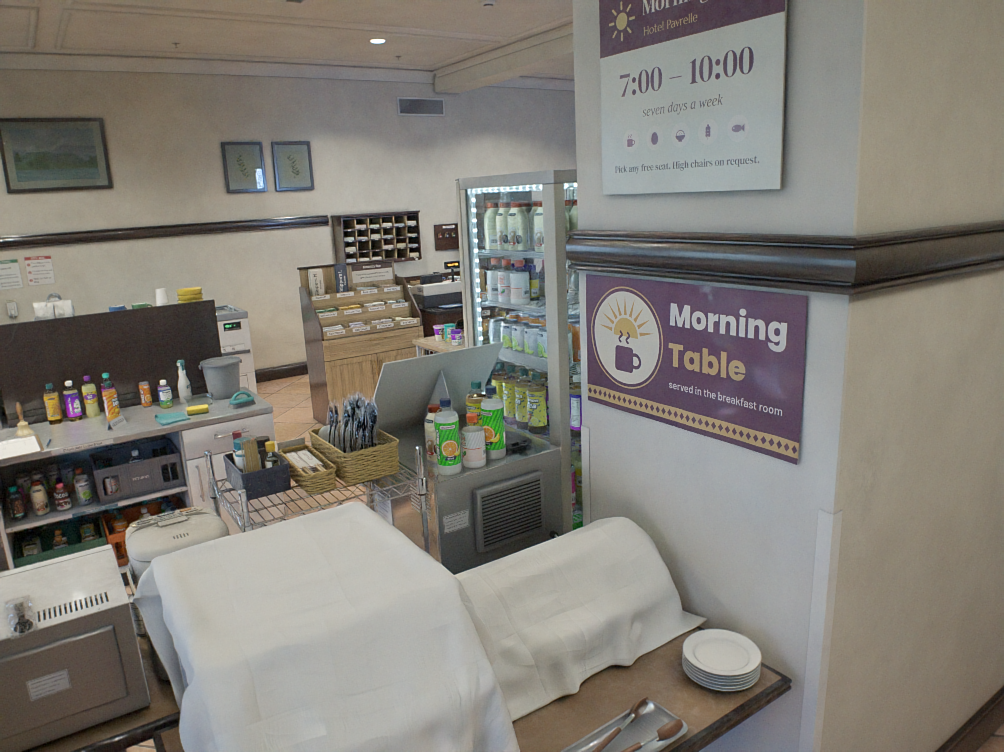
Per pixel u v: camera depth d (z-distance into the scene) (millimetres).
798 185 1407
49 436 3387
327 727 1034
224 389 3899
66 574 1620
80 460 3741
